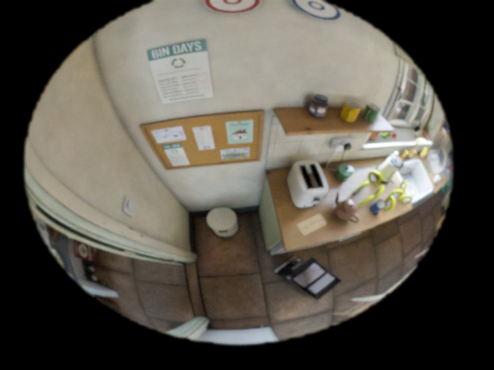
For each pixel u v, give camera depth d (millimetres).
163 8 295
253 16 402
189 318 1099
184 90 671
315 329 777
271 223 1280
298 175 984
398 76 811
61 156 348
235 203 1740
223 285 1437
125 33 361
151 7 259
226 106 781
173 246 1124
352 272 1381
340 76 651
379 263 1362
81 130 452
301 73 649
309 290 1055
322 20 386
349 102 711
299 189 953
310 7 314
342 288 1260
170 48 489
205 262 1613
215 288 1412
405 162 1249
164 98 688
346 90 723
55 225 325
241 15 396
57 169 325
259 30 464
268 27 450
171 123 799
